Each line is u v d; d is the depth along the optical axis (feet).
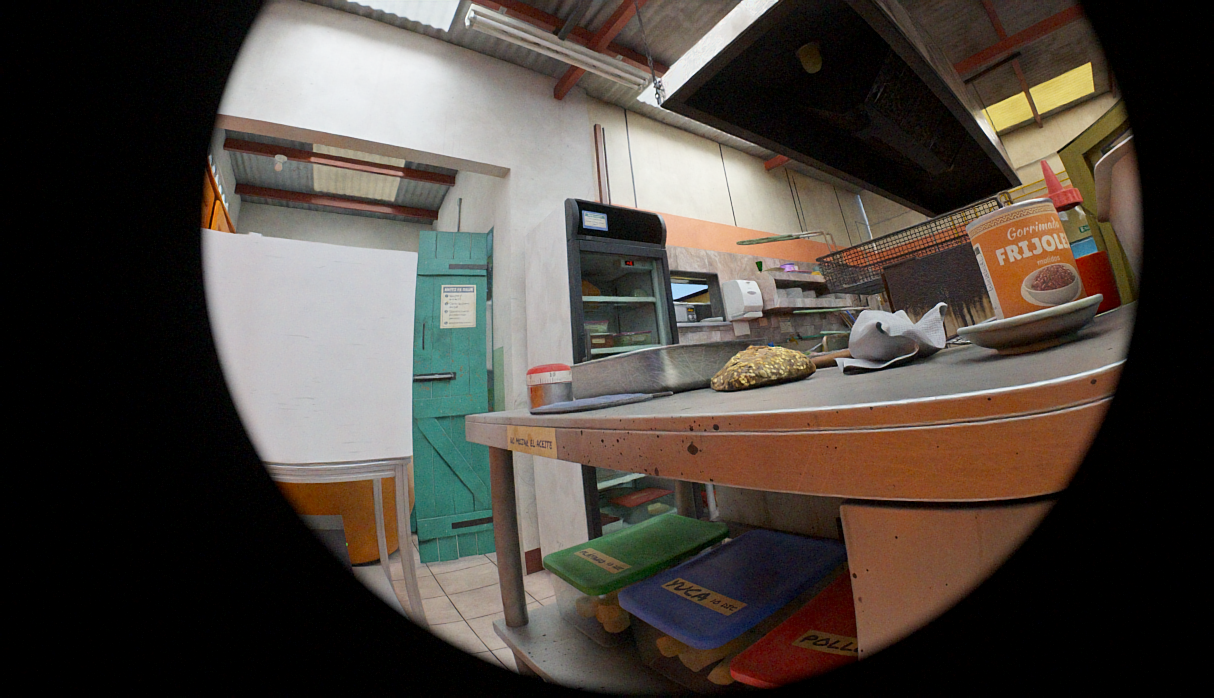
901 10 5.277
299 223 13.186
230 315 2.748
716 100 5.992
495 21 7.315
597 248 6.715
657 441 0.892
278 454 2.634
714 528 2.134
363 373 3.349
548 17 8.267
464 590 5.435
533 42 7.951
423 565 6.380
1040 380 0.407
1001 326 0.733
